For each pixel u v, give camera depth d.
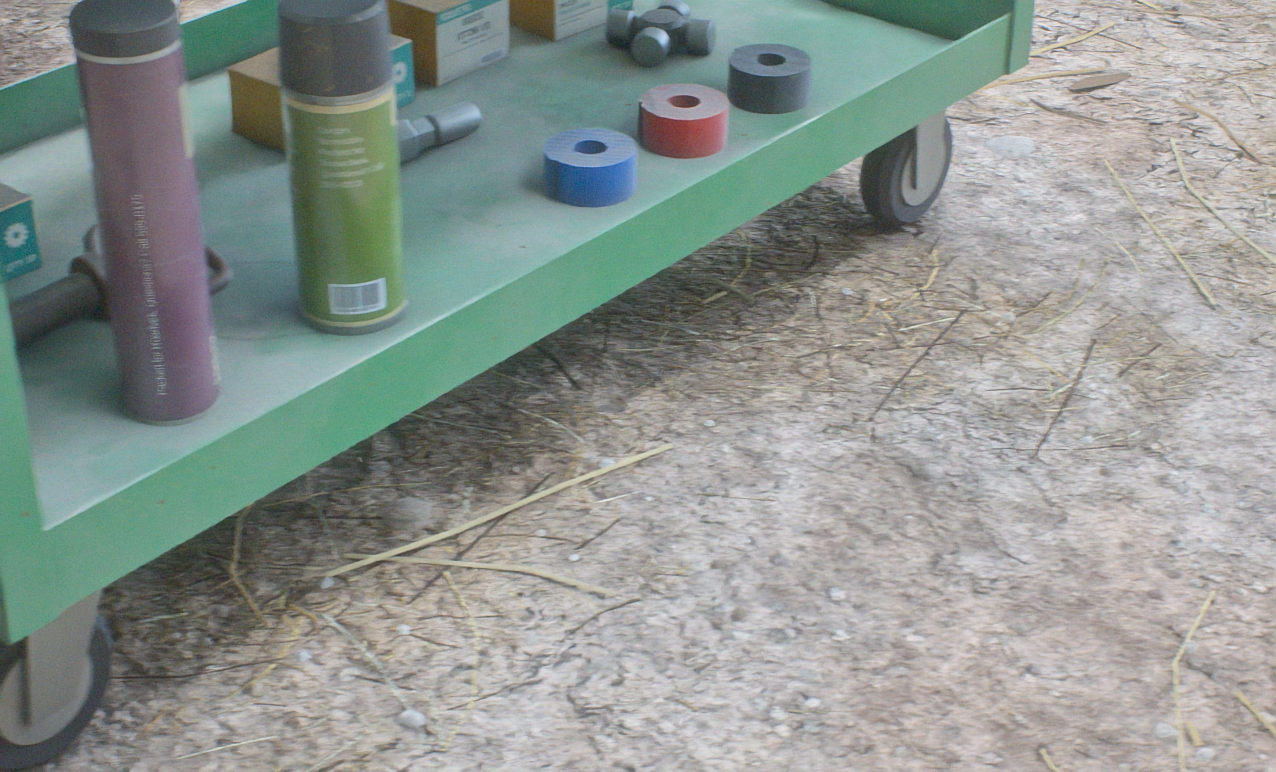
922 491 1.360
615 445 1.401
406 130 1.450
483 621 1.239
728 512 1.337
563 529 1.319
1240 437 1.419
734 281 1.596
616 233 1.289
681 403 1.447
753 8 1.717
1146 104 1.886
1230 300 1.581
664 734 1.156
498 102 1.552
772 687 1.191
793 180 1.428
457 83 1.580
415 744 1.146
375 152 1.207
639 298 1.572
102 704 1.171
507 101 1.553
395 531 1.315
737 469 1.379
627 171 1.408
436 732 1.155
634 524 1.324
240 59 1.609
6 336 0.946
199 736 1.149
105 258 1.128
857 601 1.260
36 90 1.471
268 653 1.211
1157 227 1.681
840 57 1.632
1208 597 1.267
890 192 1.626
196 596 1.256
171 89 1.080
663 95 1.493
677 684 1.192
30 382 1.210
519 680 1.193
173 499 1.069
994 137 1.822
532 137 1.501
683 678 1.197
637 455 1.384
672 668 1.204
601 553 1.298
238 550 1.295
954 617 1.248
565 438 1.408
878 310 1.561
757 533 1.318
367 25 1.169
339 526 1.318
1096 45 2.002
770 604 1.256
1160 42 2.010
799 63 1.545
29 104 1.471
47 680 1.095
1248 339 1.531
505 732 1.155
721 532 1.318
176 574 1.274
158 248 1.115
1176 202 1.720
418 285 1.313
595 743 1.149
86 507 1.025
